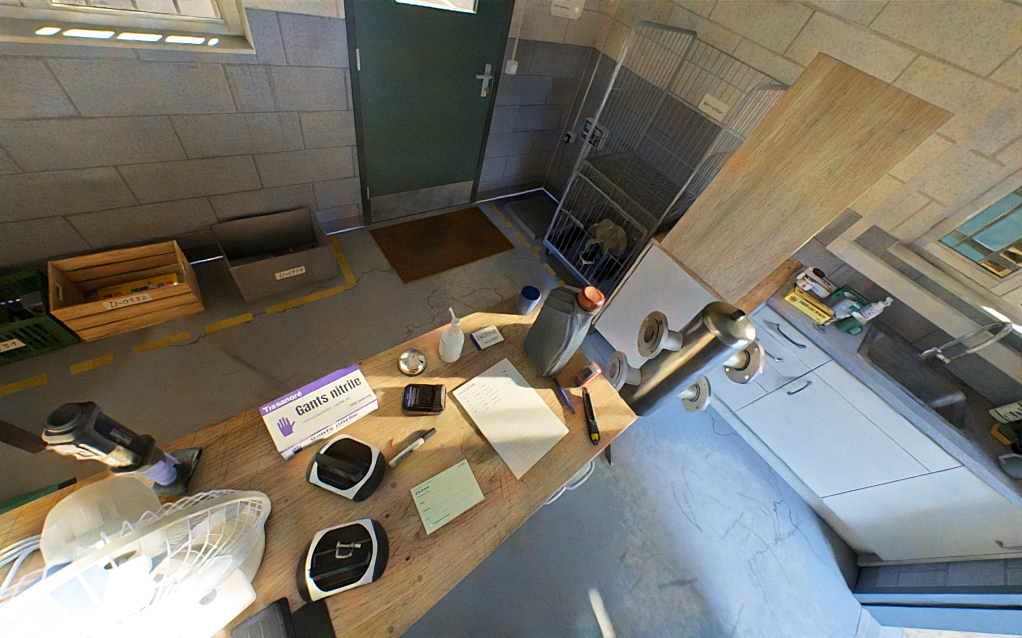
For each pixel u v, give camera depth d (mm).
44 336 1511
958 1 1428
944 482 1554
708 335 1193
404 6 1751
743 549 1845
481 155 2767
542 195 3373
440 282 2439
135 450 582
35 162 1384
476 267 2627
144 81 1404
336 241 2418
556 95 2801
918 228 1813
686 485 1984
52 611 385
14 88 1231
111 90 1369
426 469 866
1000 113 1422
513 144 2904
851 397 1711
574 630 1450
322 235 2153
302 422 799
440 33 1947
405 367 983
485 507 849
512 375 1092
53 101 1303
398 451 875
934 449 1541
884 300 1909
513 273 2694
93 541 431
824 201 1330
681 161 2471
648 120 2547
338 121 1954
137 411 1517
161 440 1476
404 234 2639
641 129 2610
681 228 1719
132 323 1686
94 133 1424
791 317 1754
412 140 2316
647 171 2687
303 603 666
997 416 1646
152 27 1404
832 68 1235
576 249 2827
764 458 2236
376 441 876
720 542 1835
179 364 1676
